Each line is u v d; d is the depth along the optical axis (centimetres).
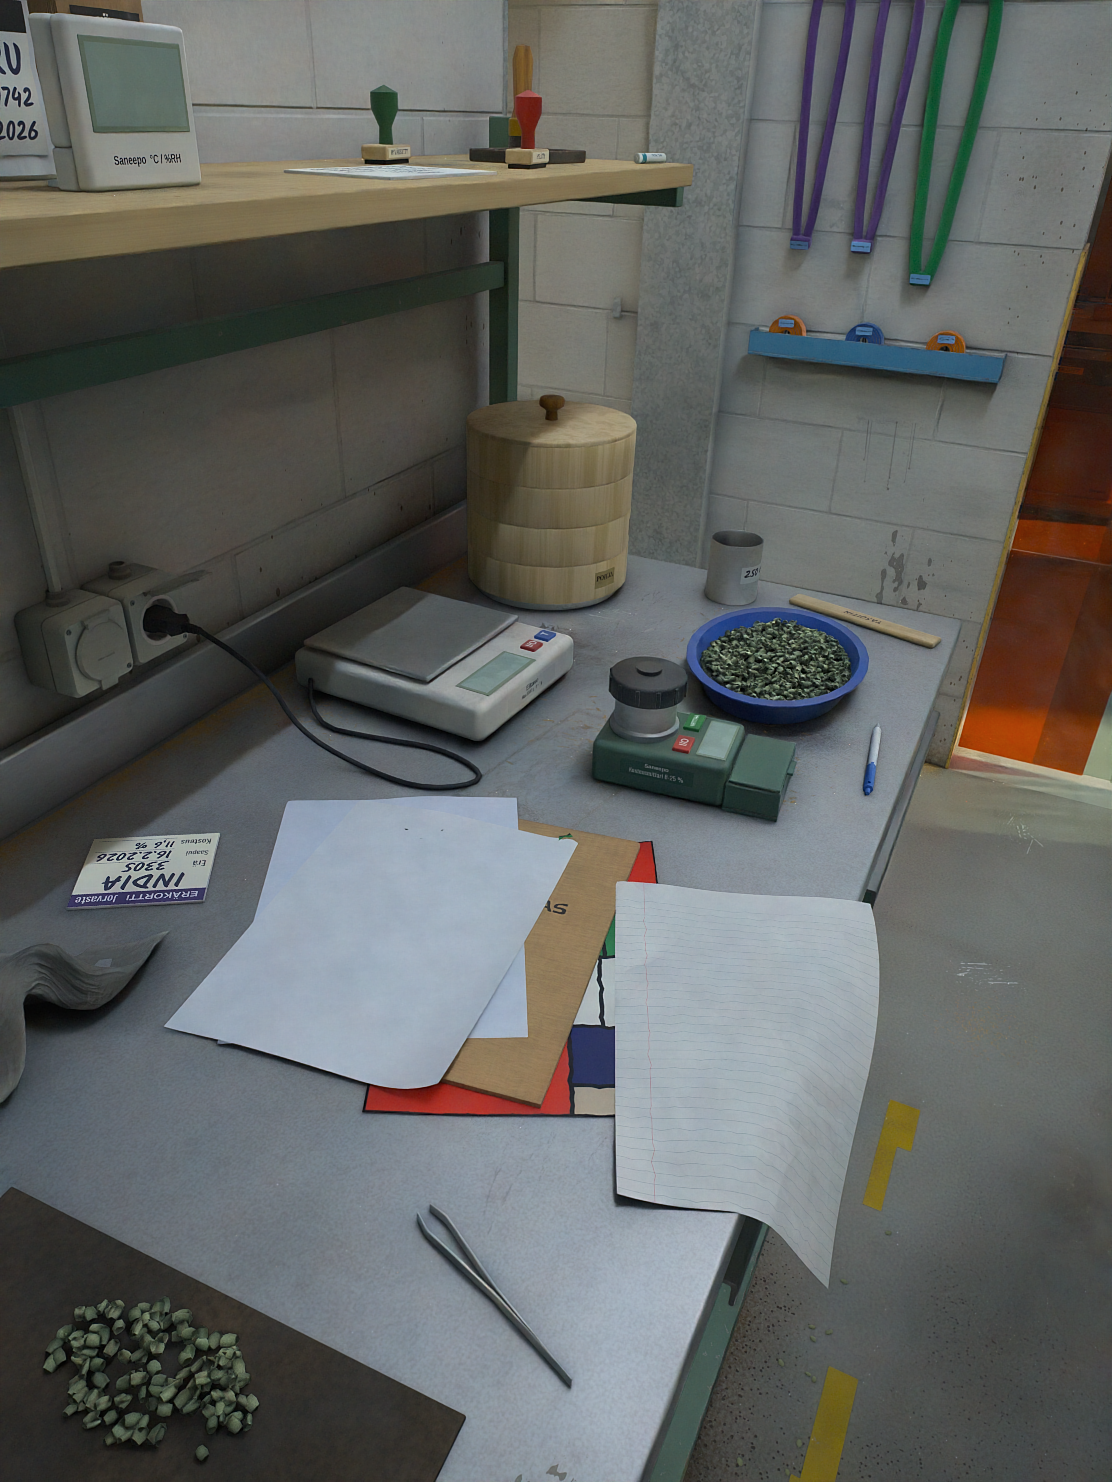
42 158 67.5
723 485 260.5
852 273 226.1
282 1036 71.5
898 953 208.3
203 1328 53.6
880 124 211.5
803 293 232.2
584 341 259.3
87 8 67.1
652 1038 72.4
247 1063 70.0
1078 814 252.3
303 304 103.2
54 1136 64.7
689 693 116.5
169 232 56.0
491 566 133.6
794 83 214.8
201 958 78.5
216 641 94.5
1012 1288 149.0
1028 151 202.9
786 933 82.4
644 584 143.2
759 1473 127.8
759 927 83.0
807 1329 143.1
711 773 95.5
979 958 207.8
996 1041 189.1
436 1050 70.2
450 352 139.3
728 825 95.1
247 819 93.8
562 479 125.1
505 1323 55.5
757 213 229.0
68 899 83.8
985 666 319.8
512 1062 70.1
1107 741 282.7
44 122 66.8
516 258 136.8
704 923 83.0
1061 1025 192.9
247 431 108.3
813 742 108.1
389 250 122.0
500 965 77.4
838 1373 138.2
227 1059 70.3
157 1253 58.3
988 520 236.9
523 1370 53.5
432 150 124.7
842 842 93.3
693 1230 60.4
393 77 115.0
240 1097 67.6
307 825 93.1
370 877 86.4
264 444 111.1
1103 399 405.3
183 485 102.2
